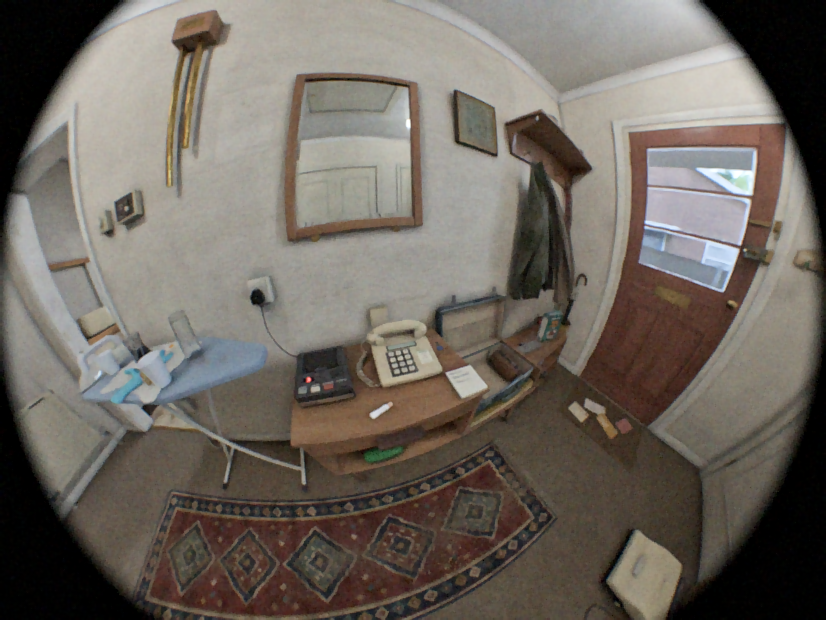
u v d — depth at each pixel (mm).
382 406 416
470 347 923
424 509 460
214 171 257
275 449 656
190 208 255
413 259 674
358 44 211
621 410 591
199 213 282
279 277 508
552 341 994
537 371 730
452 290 792
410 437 387
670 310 342
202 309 386
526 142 624
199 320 387
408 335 651
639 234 491
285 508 343
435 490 559
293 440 289
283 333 574
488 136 555
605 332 848
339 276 594
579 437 600
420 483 604
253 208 386
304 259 526
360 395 462
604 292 837
